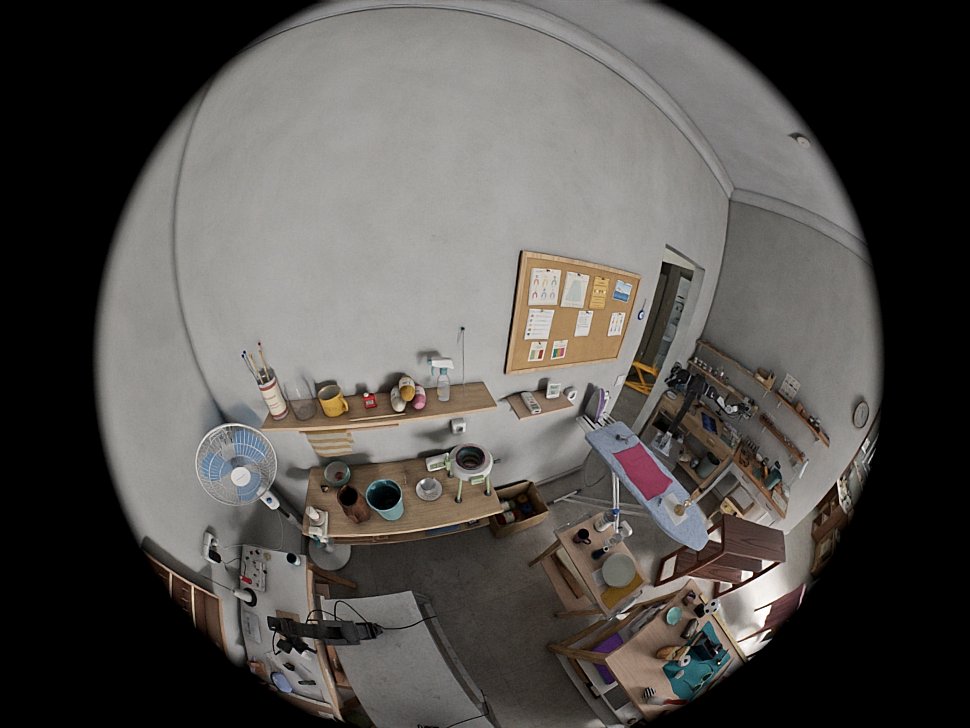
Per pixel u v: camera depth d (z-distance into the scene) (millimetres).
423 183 583
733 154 506
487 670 463
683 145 688
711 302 1642
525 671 446
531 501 1695
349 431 803
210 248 330
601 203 802
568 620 788
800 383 665
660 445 1682
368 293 703
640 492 894
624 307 1136
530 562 1236
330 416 726
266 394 582
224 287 434
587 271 941
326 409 707
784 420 816
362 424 737
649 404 2128
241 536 429
